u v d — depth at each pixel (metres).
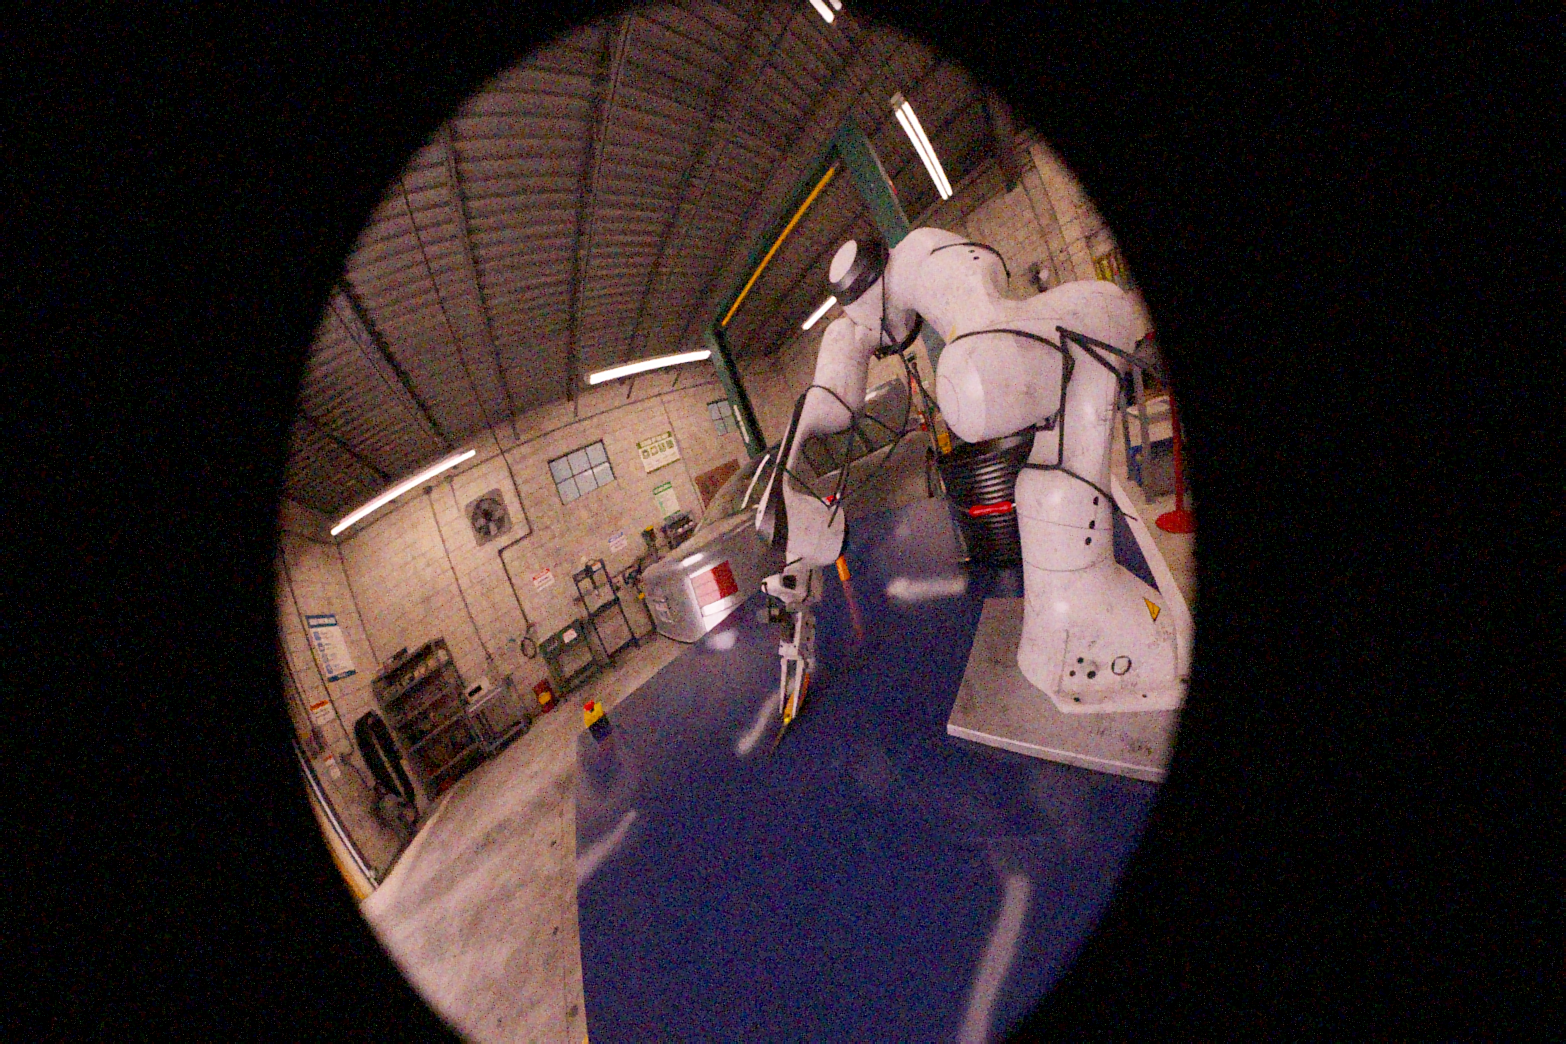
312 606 1.821
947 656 0.432
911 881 0.213
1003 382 0.193
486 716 3.764
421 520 3.359
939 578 0.638
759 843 0.337
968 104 1.811
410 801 2.153
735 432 7.084
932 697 0.386
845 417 0.479
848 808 0.320
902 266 0.329
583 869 0.396
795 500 0.478
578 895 0.351
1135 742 0.143
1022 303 0.182
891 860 0.241
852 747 0.398
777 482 0.481
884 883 0.226
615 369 3.777
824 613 0.825
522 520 4.344
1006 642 0.354
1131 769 0.135
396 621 3.051
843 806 0.326
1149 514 0.974
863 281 0.367
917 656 0.477
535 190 1.659
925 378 5.356
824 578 1.058
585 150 1.571
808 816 0.339
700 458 6.463
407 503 3.224
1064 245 2.437
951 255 0.250
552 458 4.699
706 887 0.309
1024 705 0.264
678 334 5.123
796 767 0.421
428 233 1.306
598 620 5.005
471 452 3.130
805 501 0.482
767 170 2.560
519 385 3.750
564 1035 0.559
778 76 1.538
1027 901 0.139
